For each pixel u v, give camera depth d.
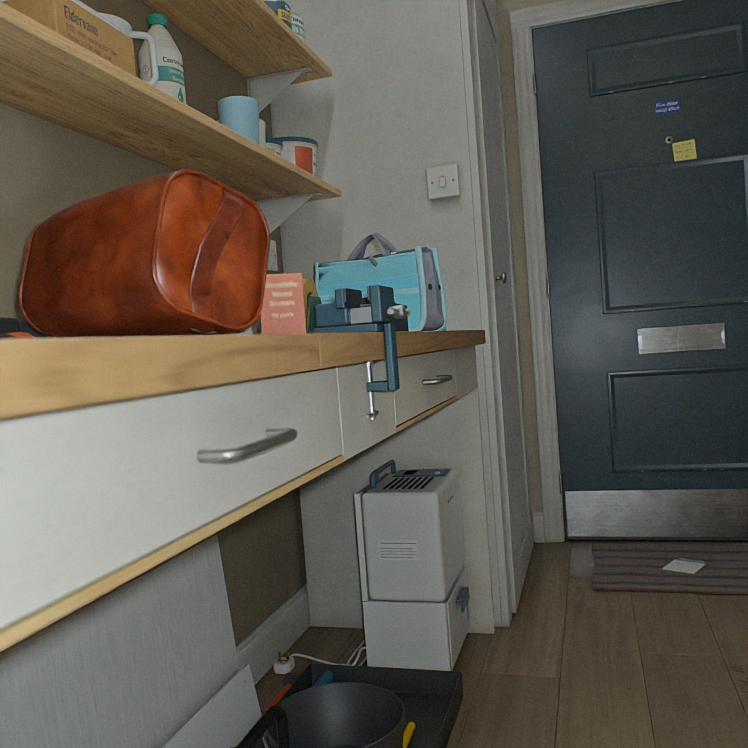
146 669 1.324
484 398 2.054
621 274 2.753
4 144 1.160
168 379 0.492
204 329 0.748
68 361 0.399
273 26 1.721
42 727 1.078
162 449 0.533
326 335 0.794
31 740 1.055
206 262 0.709
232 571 1.788
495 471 2.057
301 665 1.926
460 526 1.995
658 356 2.733
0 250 1.139
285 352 0.684
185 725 1.373
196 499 0.574
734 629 1.947
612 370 2.782
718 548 2.614
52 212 1.256
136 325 0.749
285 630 2.027
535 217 2.816
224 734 1.474
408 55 2.056
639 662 1.798
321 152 2.145
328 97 2.129
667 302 2.713
